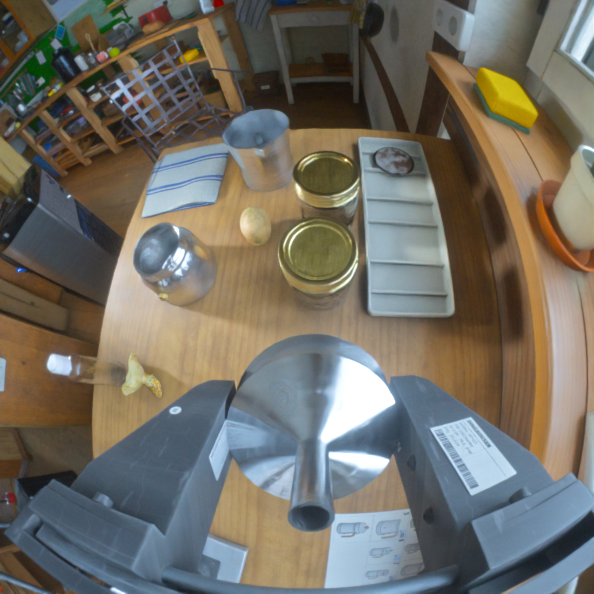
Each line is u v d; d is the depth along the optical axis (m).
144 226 0.414
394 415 0.083
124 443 0.064
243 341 0.327
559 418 0.113
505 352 0.265
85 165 2.036
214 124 1.811
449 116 0.376
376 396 0.083
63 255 0.690
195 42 1.204
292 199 0.383
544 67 0.144
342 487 0.080
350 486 0.081
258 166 0.339
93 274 0.854
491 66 0.236
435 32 0.294
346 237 0.246
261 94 1.821
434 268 0.318
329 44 1.448
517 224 0.179
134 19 1.010
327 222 0.254
